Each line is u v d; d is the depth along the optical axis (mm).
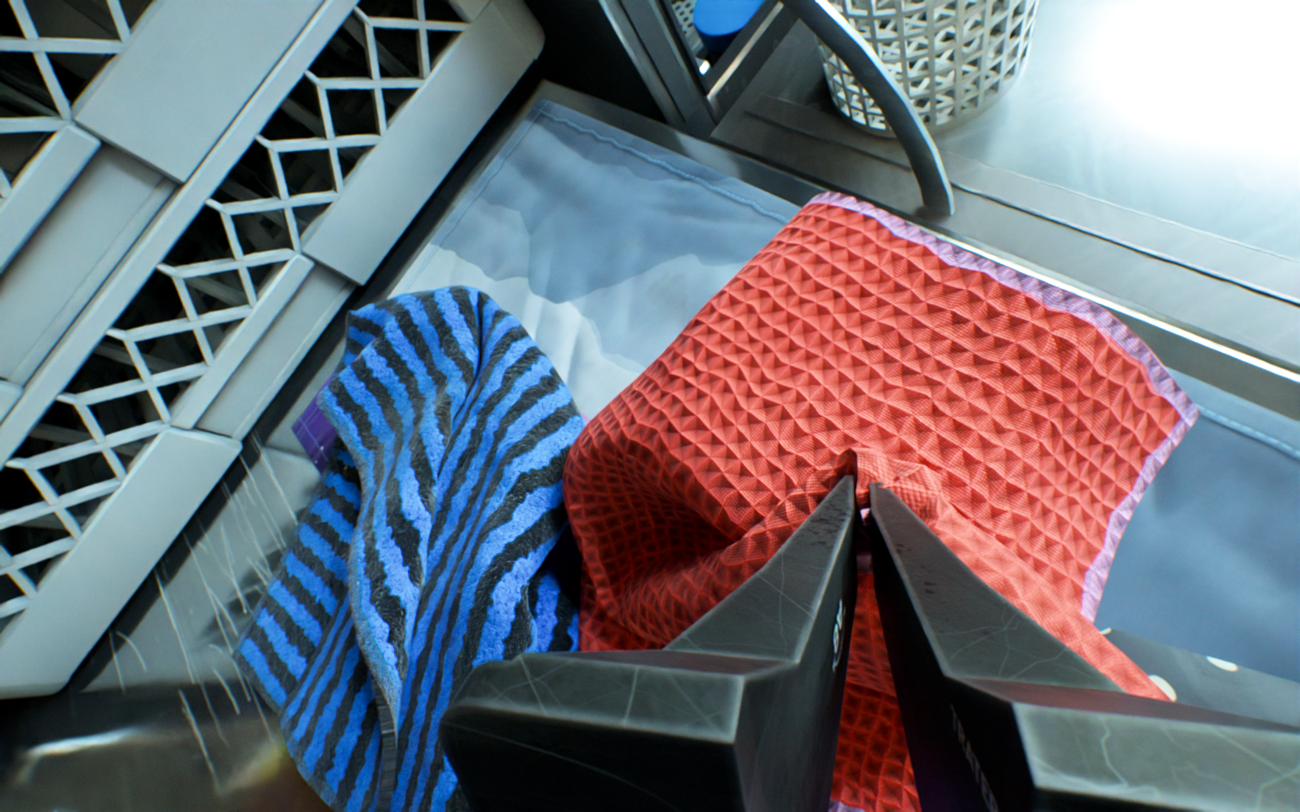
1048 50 308
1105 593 165
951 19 257
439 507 239
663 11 343
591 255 288
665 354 173
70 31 302
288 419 349
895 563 85
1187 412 133
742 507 138
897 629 89
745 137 374
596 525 195
